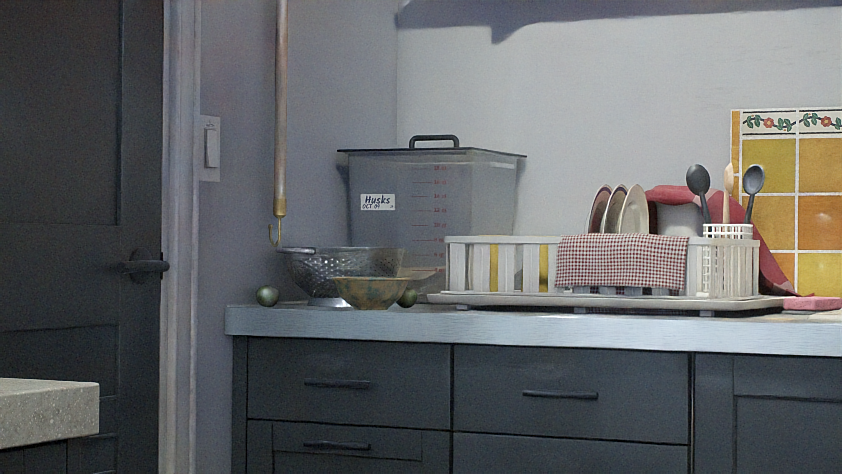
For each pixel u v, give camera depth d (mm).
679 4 3364
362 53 3480
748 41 3303
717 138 3327
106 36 2683
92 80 2650
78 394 1523
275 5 3154
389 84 3596
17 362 2487
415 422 2857
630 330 2670
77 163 2616
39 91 2530
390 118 3602
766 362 2602
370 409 2894
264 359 2985
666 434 2668
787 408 2594
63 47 2582
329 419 2928
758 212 3280
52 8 2557
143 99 2764
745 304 2750
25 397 1455
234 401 3013
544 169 3483
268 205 3135
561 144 3467
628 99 3407
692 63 3351
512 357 2782
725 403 2628
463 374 2820
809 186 3238
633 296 2818
